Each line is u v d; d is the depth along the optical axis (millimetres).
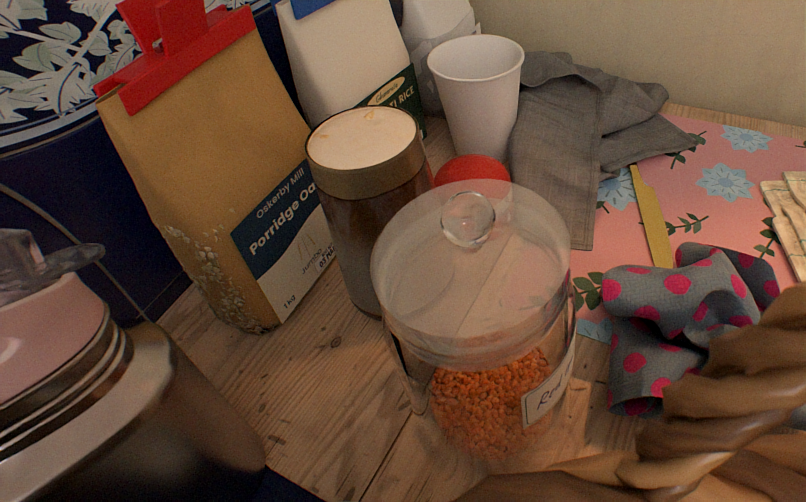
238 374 329
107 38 289
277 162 327
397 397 319
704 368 97
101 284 315
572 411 310
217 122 293
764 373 82
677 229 425
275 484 269
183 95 273
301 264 358
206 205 283
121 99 233
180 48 262
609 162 482
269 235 322
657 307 294
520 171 452
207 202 283
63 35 269
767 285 336
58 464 181
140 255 340
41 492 180
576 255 406
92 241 304
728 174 479
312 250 368
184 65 268
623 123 517
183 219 277
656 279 302
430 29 502
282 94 338
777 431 290
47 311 165
